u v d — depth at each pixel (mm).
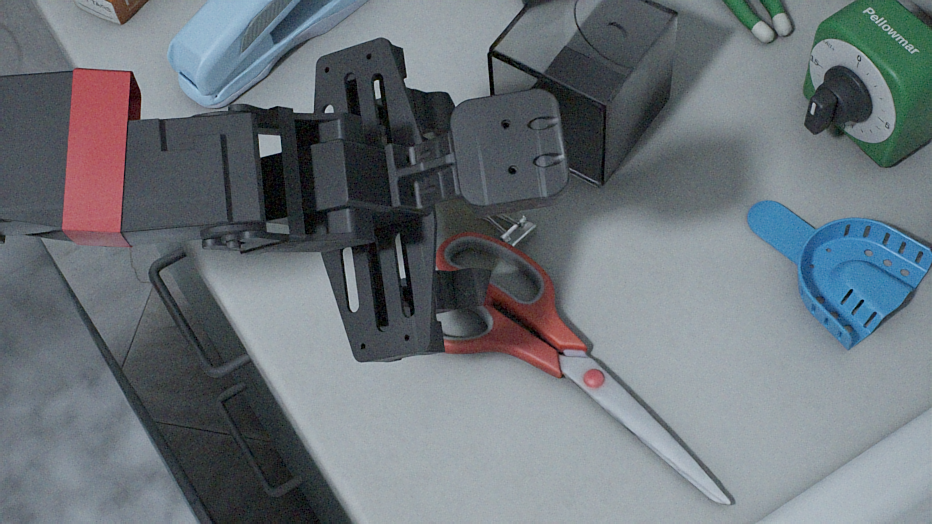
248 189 545
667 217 787
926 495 688
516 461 716
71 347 972
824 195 787
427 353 647
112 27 891
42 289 999
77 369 962
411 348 633
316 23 863
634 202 794
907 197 783
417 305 633
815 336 741
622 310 757
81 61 878
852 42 746
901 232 750
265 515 1648
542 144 579
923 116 760
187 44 818
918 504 688
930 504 697
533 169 578
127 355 1776
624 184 800
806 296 739
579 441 719
